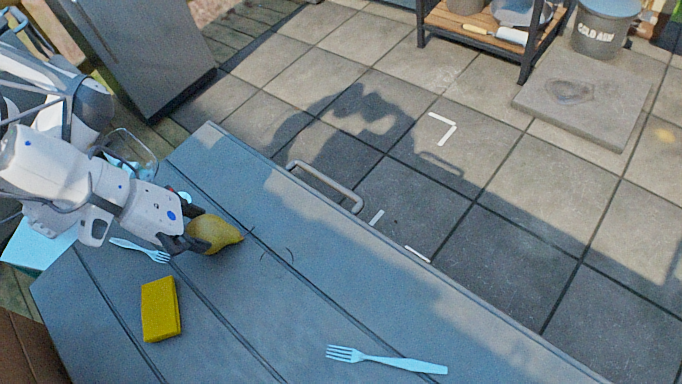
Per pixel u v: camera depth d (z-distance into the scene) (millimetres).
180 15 1755
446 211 1412
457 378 538
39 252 970
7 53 477
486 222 1357
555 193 1370
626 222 1252
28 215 963
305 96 1917
